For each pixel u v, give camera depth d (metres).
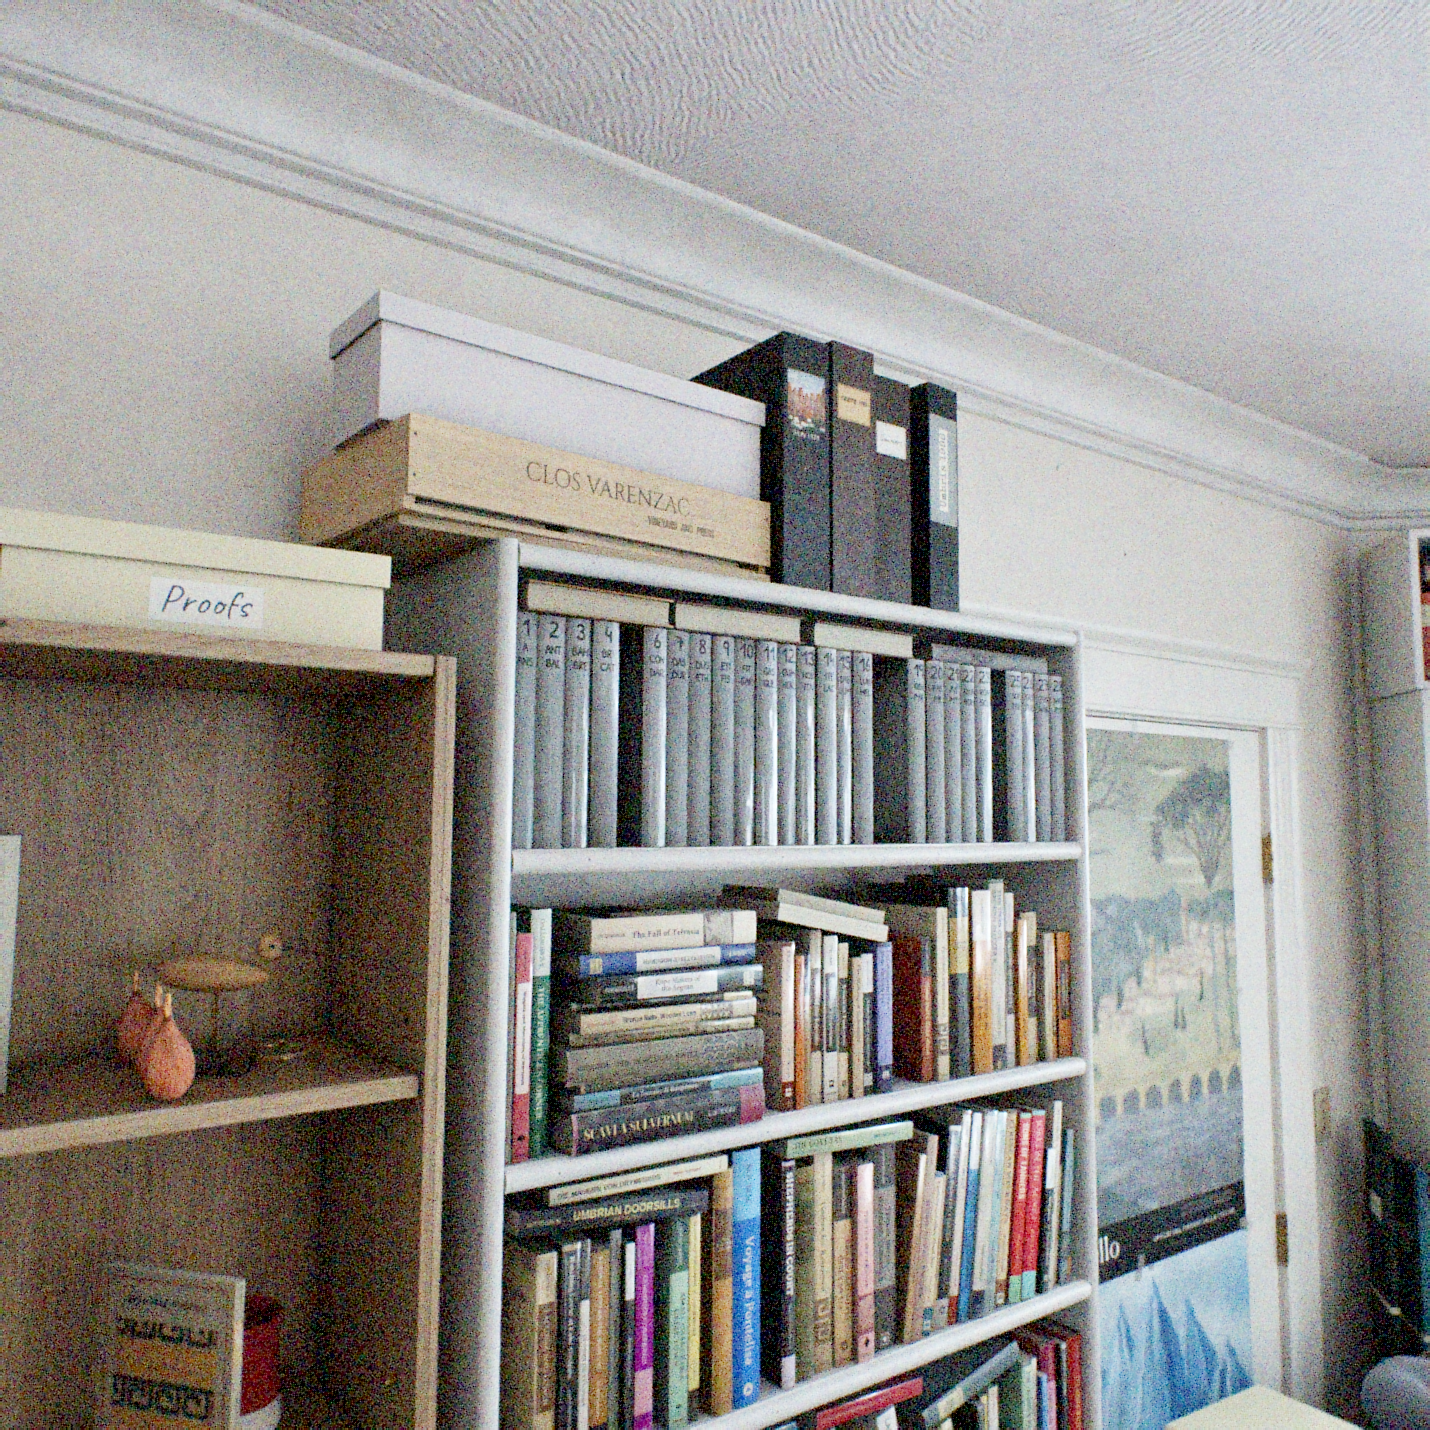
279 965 1.225
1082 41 1.229
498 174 1.427
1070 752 1.633
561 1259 1.107
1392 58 1.253
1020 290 1.811
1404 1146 2.594
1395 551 2.596
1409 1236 2.452
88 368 1.186
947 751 1.482
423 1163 1.025
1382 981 2.717
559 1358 1.099
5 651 0.916
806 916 1.317
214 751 1.201
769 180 1.502
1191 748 2.344
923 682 1.467
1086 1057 1.587
